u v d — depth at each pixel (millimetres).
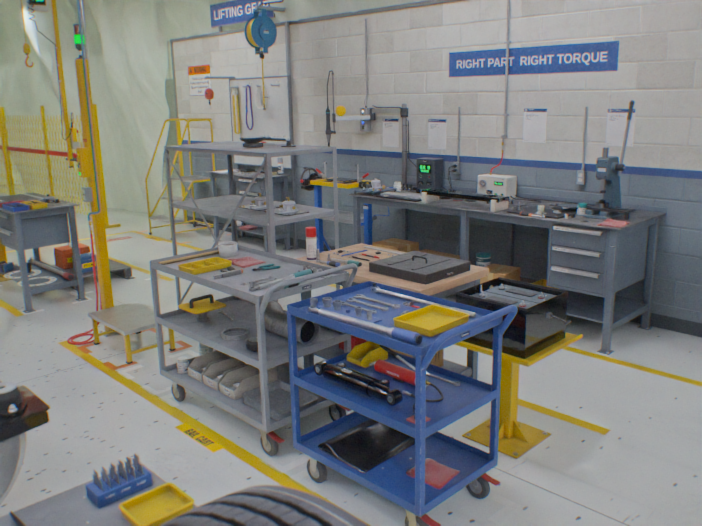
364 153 7074
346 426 3345
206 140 9213
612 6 4938
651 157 4937
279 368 4084
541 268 5786
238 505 1102
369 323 2728
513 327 3165
